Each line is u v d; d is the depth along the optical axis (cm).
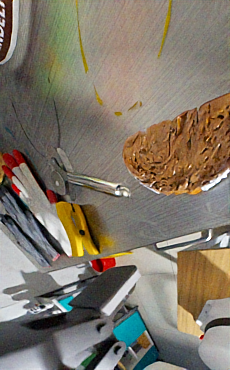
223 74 10.5
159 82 12.2
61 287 157.7
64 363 5.7
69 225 26.3
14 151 24.2
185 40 10.3
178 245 29.3
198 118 11.9
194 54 10.6
